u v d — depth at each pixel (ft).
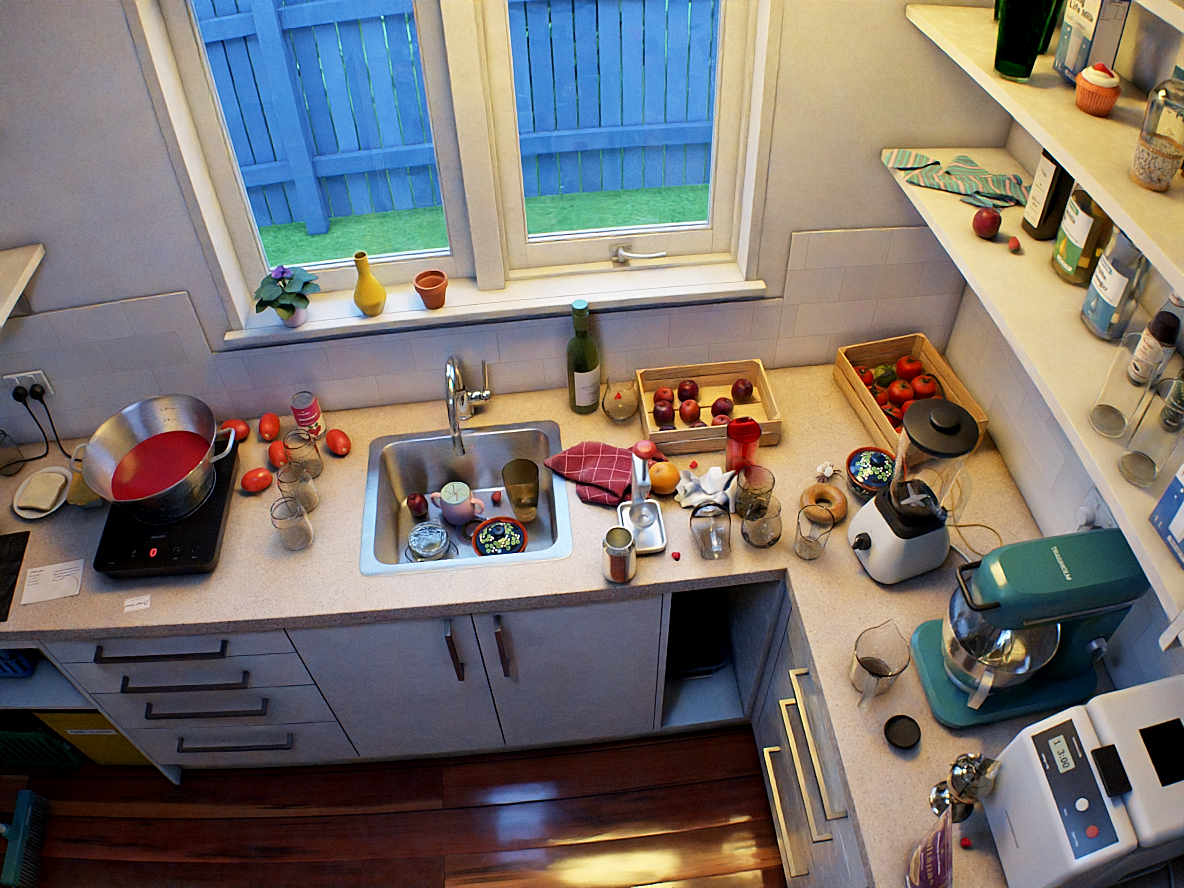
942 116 5.504
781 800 6.512
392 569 5.776
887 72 5.247
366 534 5.989
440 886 6.988
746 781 7.587
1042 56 4.367
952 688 4.873
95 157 5.057
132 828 7.272
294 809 7.478
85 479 5.552
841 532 5.871
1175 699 3.798
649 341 6.698
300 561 5.846
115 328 6.023
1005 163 5.543
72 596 5.647
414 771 7.755
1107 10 3.700
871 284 6.494
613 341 6.662
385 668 6.229
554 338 6.581
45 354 6.099
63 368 6.221
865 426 6.535
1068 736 3.836
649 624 6.127
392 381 6.718
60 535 6.037
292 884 6.974
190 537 5.752
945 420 4.795
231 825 7.347
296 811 7.465
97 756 7.531
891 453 6.054
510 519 6.547
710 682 7.723
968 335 6.639
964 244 4.842
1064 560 4.244
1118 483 3.542
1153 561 3.239
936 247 6.286
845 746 4.789
